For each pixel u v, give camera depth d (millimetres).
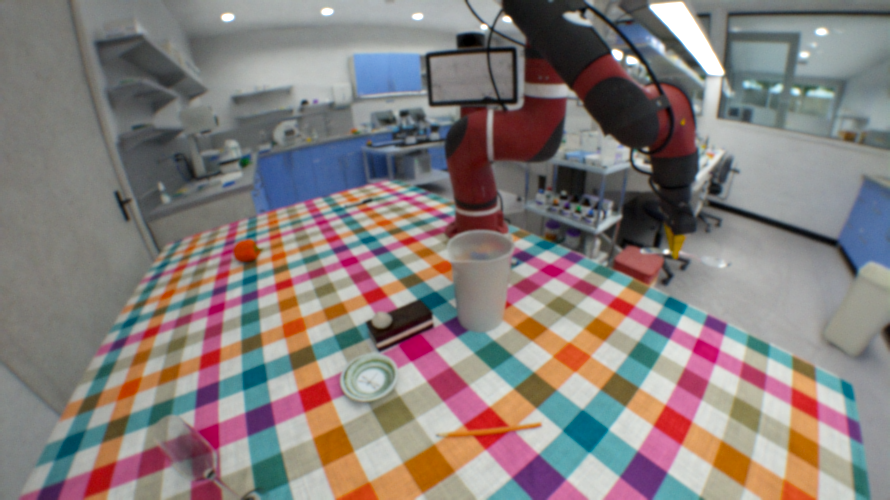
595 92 320
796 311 1219
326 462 299
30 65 364
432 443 330
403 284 681
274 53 3127
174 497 214
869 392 618
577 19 302
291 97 3509
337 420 359
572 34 307
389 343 491
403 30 4063
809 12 1401
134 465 233
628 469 260
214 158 1910
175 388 371
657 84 294
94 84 674
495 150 669
